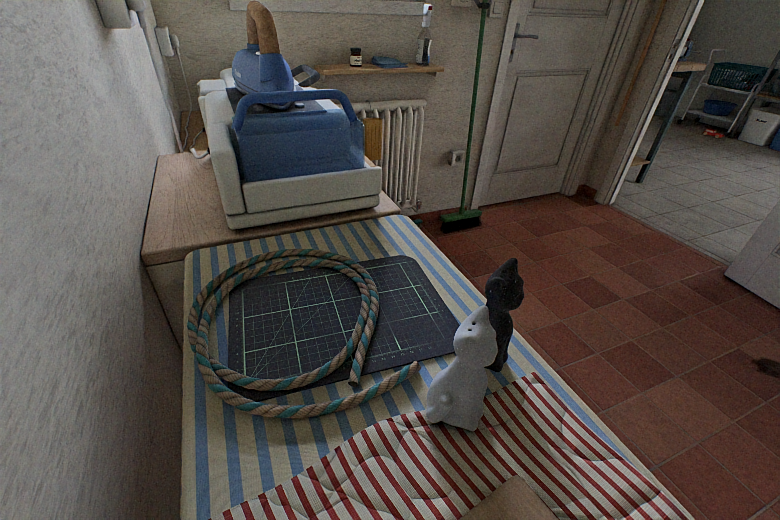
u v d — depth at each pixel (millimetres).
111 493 287
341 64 1643
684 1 1987
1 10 281
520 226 2378
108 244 395
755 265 1873
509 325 329
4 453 189
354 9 1541
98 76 492
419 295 442
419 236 556
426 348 376
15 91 276
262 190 518
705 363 1517
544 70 2163
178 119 1363
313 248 519
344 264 487
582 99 2398
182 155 784
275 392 328
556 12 1999
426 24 1618
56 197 303
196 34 1392
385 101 1733
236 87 715
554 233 2326
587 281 1933
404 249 526
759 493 1113
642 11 2116
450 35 1771
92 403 288
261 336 380
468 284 467
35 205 269
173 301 551
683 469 1162
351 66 1609
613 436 310
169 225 554
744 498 1100
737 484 1132
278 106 602
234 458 283
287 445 293
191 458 282
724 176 3239
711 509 1072
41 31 344
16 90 277
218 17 1390
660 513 262
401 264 492
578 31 2105
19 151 263
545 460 290
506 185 2560
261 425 306
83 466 257
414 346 377
